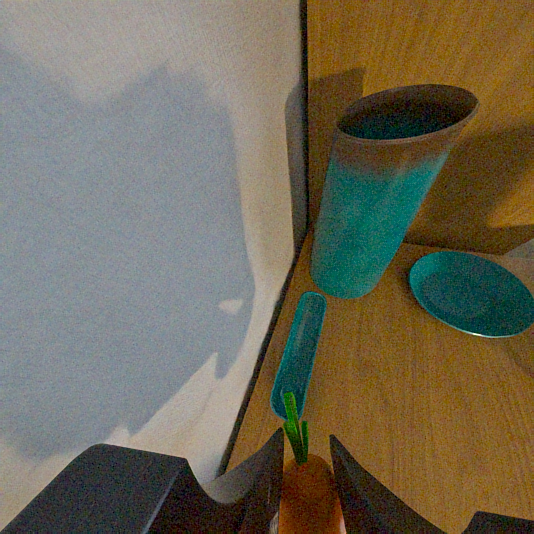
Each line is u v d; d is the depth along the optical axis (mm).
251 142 110
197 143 74
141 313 67
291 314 245
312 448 170
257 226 144
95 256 51
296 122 174
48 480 52
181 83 62
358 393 183
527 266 205
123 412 69
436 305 203
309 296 247
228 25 76
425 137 77
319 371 202
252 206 129
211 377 128
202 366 114
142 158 56
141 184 58
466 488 137
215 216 94
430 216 221
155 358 78
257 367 237
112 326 59
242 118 97
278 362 218
